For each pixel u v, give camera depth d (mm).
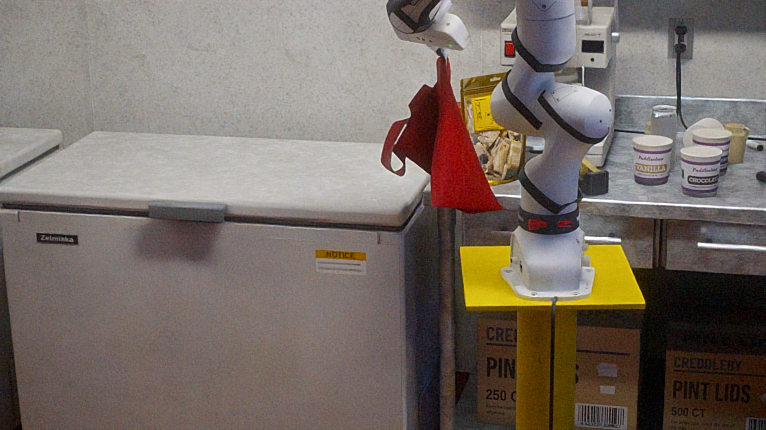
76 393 3826
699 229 3333
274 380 3665
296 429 3692
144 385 3765
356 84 4157
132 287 3686
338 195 3567
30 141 4149
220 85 4262
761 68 3861
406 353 3567
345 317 3562
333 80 4171
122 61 4317
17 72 4416
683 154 3344
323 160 3883
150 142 4108
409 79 4114
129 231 3639
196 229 3591
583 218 3395
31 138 4183
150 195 3603
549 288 2695
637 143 3436
